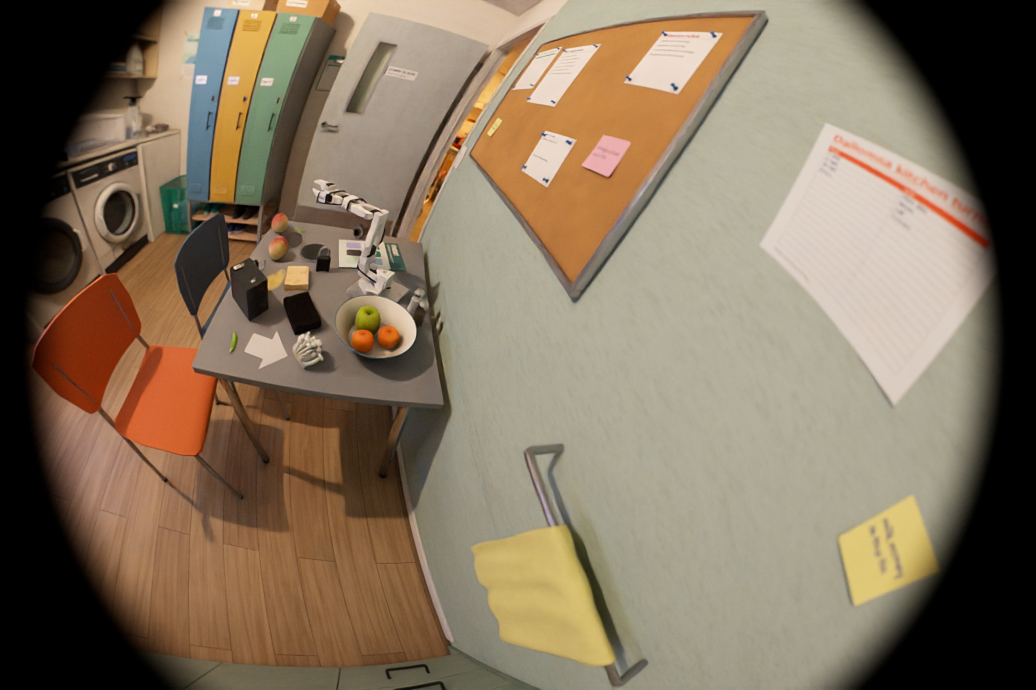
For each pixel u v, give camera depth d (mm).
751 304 215
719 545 185
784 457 158
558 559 286
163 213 835
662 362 306
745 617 114
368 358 683
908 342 59
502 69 3246
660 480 277
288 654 309
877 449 73
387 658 507
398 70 1267
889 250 69
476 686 318
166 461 456
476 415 661
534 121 603
